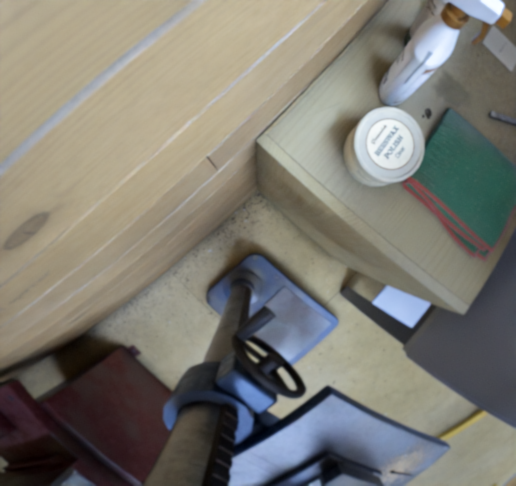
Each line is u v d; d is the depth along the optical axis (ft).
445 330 1.213
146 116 0.589
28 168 0.399
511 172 1.251
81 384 1.656
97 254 0.925
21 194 0.416
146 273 2.261
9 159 0.365
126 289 2.176
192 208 1.584
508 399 0.396
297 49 1.063
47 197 0.483
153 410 1.919
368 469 0.374
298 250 3.655
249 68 0.855
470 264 1.123
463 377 0.740
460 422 1.660
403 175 1.218
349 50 1.768
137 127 0.589
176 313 3.201
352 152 1.320
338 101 1.617
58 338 1.798
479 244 1.149
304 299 3.166
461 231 1.199
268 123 1.539
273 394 0.758
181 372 2.712
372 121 1.353
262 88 1.050
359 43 1.789
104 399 1.650
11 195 0.395
